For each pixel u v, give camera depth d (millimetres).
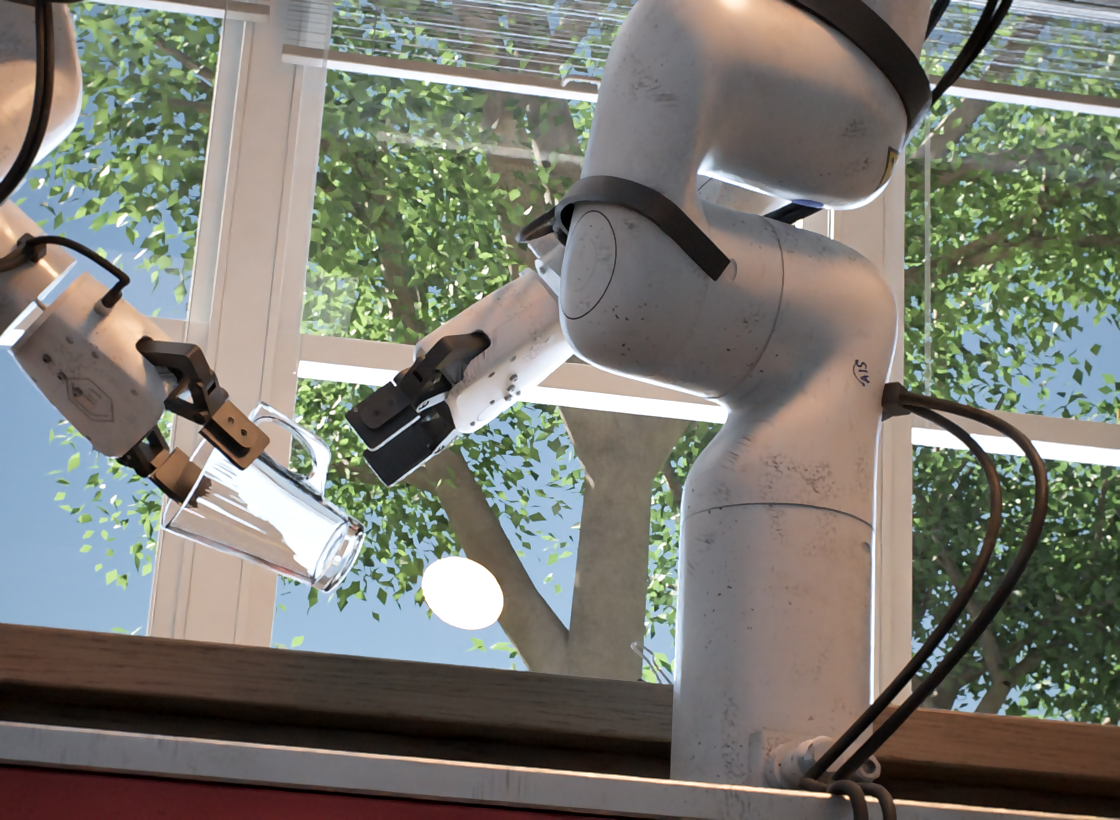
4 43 1466
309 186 2981
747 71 1084
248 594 2743
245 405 2824
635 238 1073
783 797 920
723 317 1084
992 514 1003
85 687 1162
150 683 1168
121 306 1493
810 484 1076
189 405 1488
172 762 883
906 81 1132
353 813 890
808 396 1099
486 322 1522
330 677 1184
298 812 887
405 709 1185
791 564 1062
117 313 1488
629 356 1087
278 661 1182
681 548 1106
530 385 1586
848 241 3035
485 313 1525
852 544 1079
